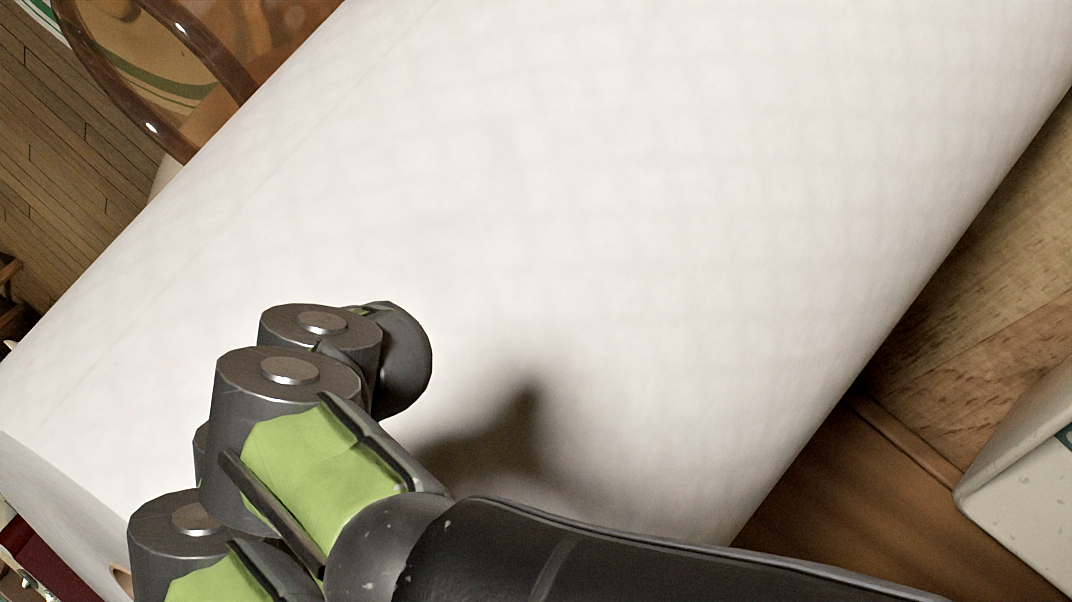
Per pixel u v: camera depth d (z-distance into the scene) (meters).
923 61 0.372
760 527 0.650
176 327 0.327
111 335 0.330
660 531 0.345
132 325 0.330
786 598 0.163
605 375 0.334
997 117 0.391
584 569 0.168
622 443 0.336
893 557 0.656
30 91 3.911
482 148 0.340
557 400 0.329
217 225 0.340
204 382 0.319
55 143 4.064
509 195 0.336
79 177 4.134
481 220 0.334
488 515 0.174
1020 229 0.541
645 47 0.351
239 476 0.194
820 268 0.361
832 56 0.361
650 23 0.353
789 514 0.654
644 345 0.338
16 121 4.141
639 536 0.174
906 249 0.380
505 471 0.324
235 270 0.331
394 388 0.225
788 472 0.659
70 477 0.312
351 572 0.175
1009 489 0.593
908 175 0.373
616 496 0.336
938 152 0.378
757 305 0.351
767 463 0.367
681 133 0.347
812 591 0.164
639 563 0.168
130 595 0.372
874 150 0.366
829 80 0.360
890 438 0.671
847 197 0.363
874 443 0.668
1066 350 0.572
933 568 0.657
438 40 0.354
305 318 0.220
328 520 0.183
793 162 0.355
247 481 0.193
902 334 0.628
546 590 0.167
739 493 0.363
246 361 0.204
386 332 0.226
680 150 0.346
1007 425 0.579
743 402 0.353
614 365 0.335
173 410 0.317
